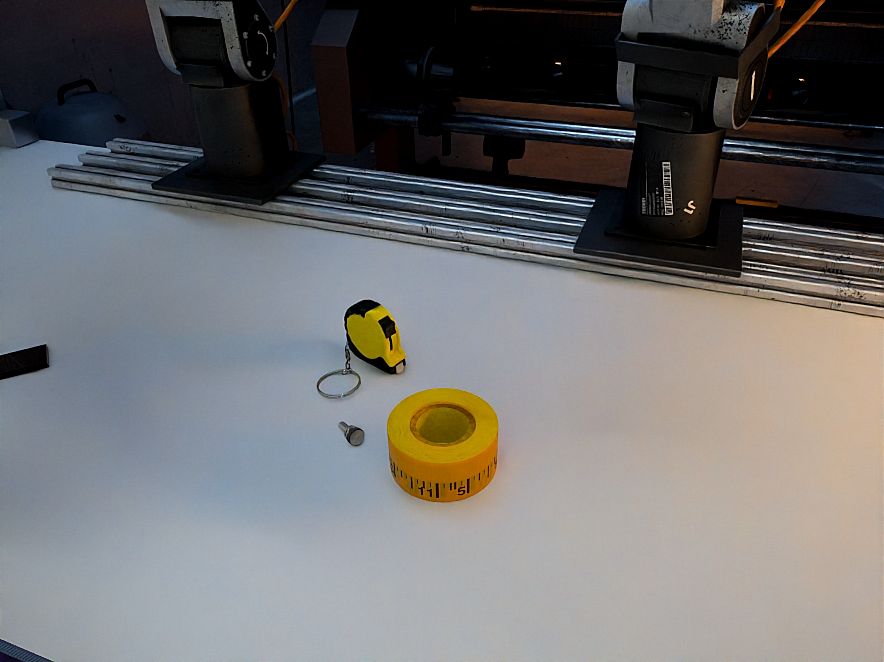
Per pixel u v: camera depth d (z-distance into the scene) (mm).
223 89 635
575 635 306
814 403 434
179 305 542
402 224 616
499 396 444
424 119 1580
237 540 352
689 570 333
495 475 387
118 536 356
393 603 321
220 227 658
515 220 623
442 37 2063
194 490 381
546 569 335
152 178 710
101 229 659
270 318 525
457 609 318
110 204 707
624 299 539
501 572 334
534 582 329
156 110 2709
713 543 346
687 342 490
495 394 446
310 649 303
